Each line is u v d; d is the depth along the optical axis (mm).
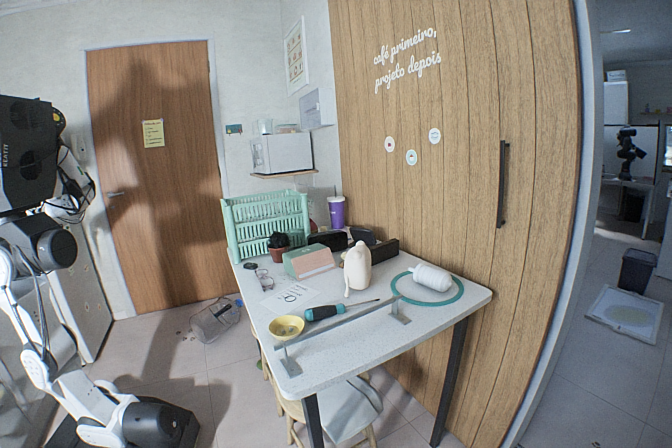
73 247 611
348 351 515
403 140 934
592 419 746
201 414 1076
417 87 816
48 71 1304
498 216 618
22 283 586
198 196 1991
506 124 577
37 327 573
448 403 780
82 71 1416
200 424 1019
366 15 948
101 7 1364
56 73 1336
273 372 469
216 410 1106
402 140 938
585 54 408
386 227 1124
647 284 1351
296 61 1809
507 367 656
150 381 1256
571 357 1113
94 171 1601
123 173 1710
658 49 2035
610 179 2580
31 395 777
